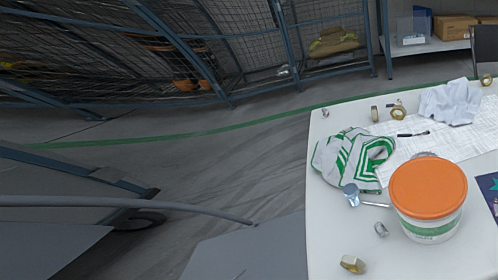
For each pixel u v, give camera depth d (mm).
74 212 935
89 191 965
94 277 1004
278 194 1358
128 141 1605
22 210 880
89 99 1758
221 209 1232
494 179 564
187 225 1151
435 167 447
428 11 2434
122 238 1110
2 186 872
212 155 1542
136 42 1915
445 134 664
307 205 484
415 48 2360
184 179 1372
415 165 448
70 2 1776
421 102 708
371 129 664
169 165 1452
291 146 1666
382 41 2496
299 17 2195
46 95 1636
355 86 2283
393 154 602
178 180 1364
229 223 1174
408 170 439
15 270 482
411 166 446
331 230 448
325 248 420
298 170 1510
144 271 1003
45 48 1737
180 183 1348
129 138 1629
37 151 922
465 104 750
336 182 509
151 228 1140
